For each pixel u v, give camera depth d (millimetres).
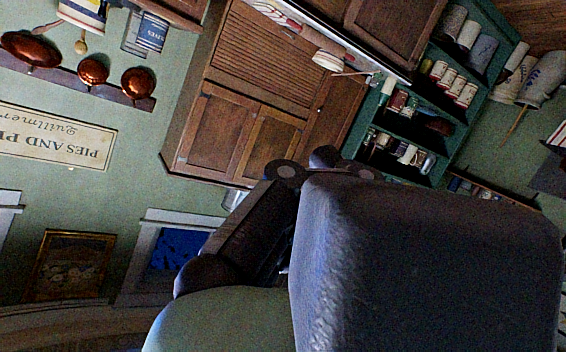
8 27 1495
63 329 2093
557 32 2488
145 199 2082
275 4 1382
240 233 98
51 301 2051
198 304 77
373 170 137
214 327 73
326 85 1993
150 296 2374
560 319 2737
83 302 2147
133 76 1704
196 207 2286
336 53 1593
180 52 1836
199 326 73
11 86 1563
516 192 3108
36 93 1606
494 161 3314
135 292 2315
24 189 1744
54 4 1521
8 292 1930
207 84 1640
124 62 1723
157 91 1859
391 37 1722
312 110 2029
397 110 2346
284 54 1805
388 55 1753
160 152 1974
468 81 2724
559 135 2467
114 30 1648
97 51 1649
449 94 2686
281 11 1459
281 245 131
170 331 75
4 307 1949
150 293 2366
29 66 1543
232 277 89
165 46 1787
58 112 1674
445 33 2541
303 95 1973
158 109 1901
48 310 2064
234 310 76
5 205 1725
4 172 1680
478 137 3486
